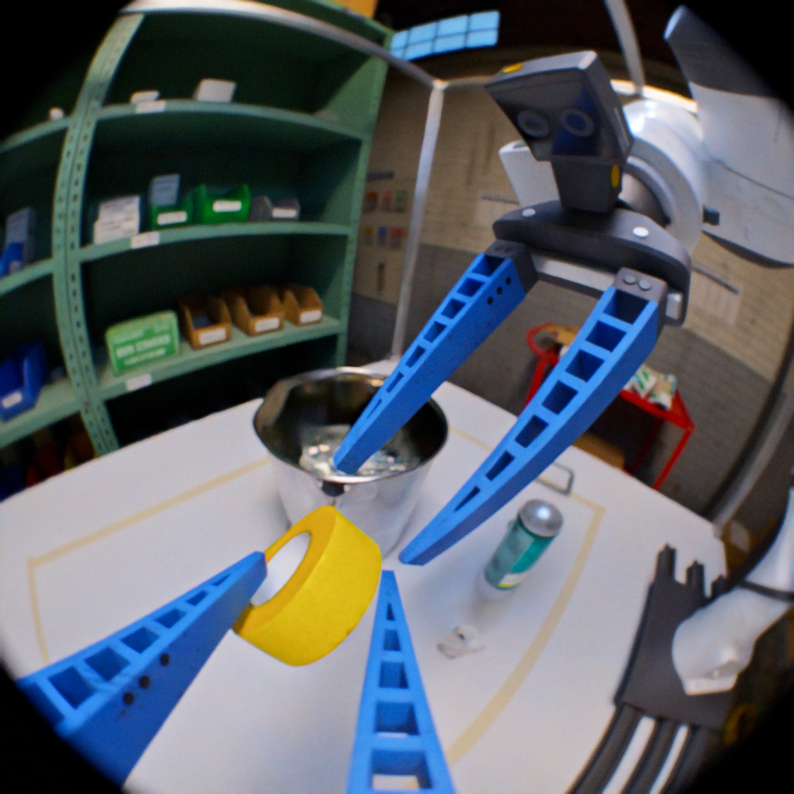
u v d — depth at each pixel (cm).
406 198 219.5
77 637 14.5
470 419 88.2
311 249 113.9
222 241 97.8
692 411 136.6
